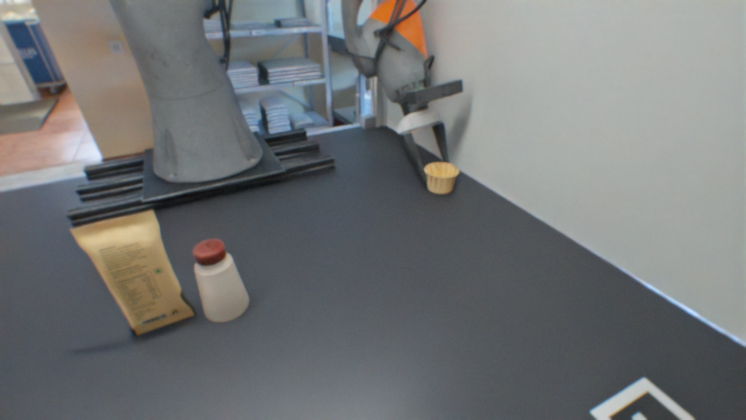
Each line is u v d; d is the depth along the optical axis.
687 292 0.493
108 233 0.386
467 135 0.812
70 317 0.496
